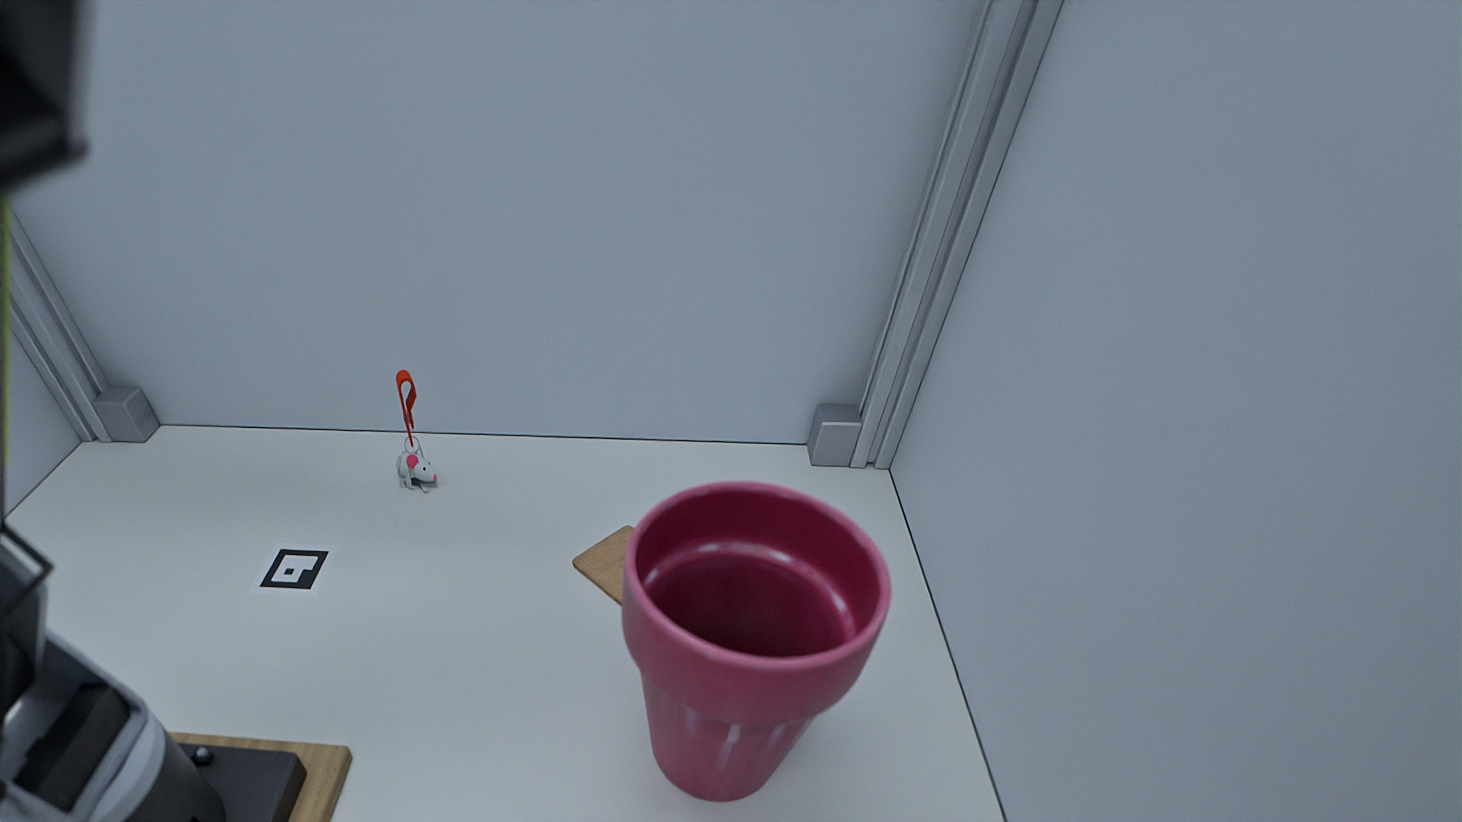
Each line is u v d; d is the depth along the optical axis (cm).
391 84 44.4
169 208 51.5
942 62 40.5
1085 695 30.6
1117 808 28.2
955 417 45.3
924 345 49.2
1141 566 27.7
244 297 55.9
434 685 43.7
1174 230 27.0
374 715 42.4
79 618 49.0
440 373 58.8
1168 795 25.6
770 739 31.1
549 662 44.6
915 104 42.0
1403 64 19.0
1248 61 24.1
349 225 50.9
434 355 57.6
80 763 26.5
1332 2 21.1
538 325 54.8
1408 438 18.3
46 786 25.0
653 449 60.1
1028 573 35.6
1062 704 32.2
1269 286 22.7
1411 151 18.6
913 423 52.3
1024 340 37.4
